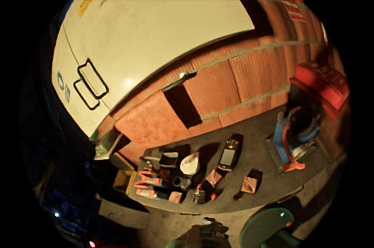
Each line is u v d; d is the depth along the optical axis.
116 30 0.104
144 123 0.466
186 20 0.102
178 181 0.429
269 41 0.211
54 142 1.934
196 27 0.110
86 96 0.214
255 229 0.290
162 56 0.149
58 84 0.164
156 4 0.078
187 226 0.727
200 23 0.104
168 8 0.086
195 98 0.454
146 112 0.419
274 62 0.265
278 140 0.246
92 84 0.186
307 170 0.117
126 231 0.753
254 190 0.218
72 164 2.845
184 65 0.359
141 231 0.759
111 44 0.123
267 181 0.222
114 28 0.099
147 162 0.646
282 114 0.208
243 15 0.076
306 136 0.127
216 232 0.069
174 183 0.412
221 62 0.331
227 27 0.101
